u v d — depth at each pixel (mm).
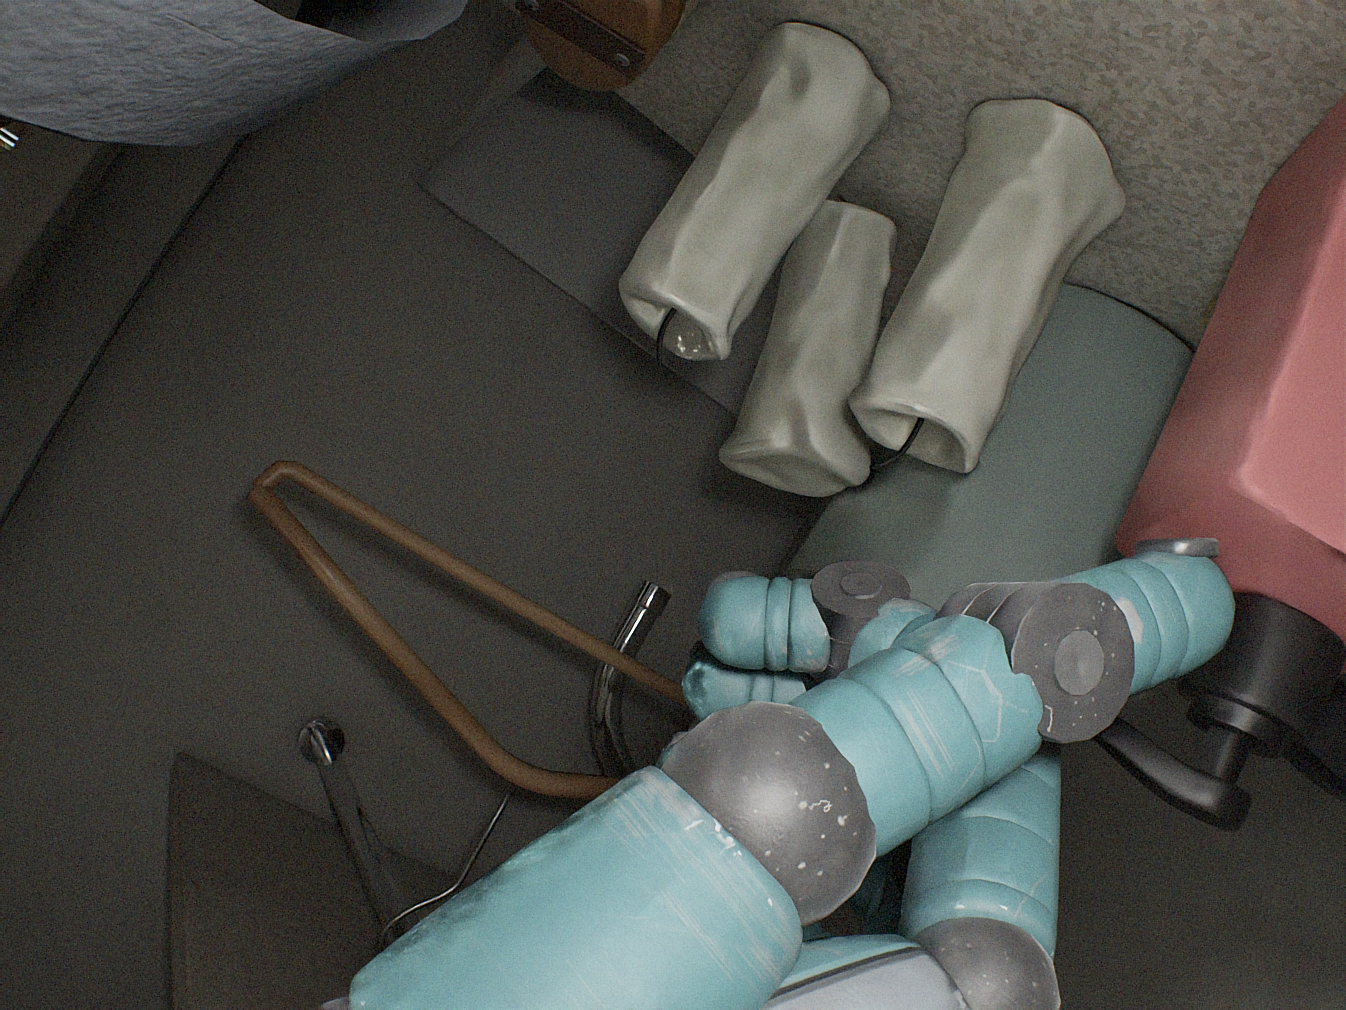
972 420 307
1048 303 324
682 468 1092
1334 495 201
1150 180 326
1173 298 381
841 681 105
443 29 931
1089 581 115
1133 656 109
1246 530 211
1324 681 216
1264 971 532
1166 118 294
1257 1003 524
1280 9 232
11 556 807
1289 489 201
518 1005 80
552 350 1016
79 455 827
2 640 809
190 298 858
